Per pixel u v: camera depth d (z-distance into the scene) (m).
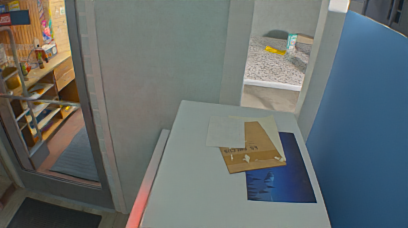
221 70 1.206
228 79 1.213
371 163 0.784
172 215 0.656
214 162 0.846
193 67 1.215
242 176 0.796
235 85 1.226
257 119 1.087
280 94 4.047
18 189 2.044
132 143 1.528
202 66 1.208
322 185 1.177
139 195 0.961
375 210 0.701
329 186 1.097
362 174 0.832
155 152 1.186
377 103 0.791
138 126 1.451
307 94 1.128
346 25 1.067
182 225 0.630
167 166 0.817
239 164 0.834
